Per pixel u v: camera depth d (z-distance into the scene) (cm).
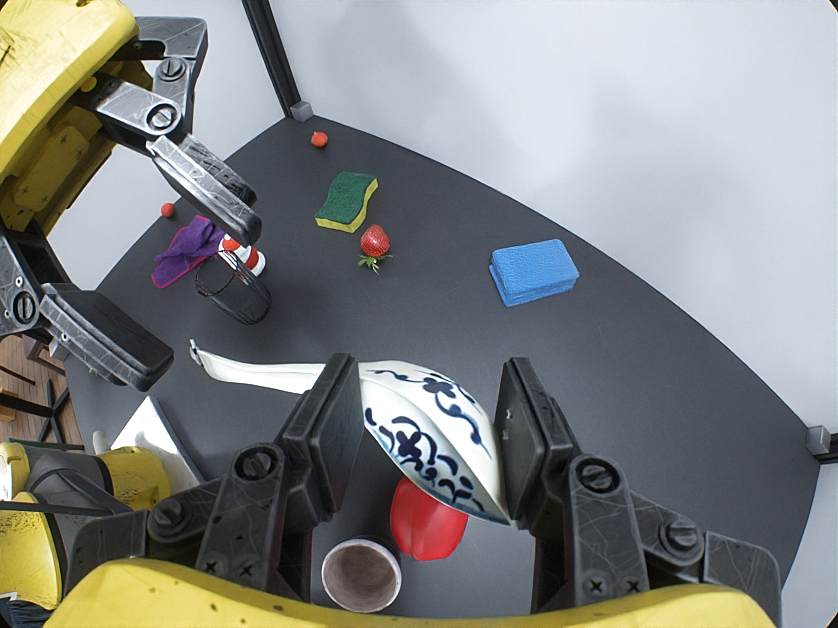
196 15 31.8
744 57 11.5
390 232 44.8
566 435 5.6
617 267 40.3
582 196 37.0
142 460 26.9
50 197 5.4
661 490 27.0
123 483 22.5
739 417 28.9
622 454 29.6
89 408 34.5
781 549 18.3
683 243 30.0
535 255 38.9
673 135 22.2
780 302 22.5
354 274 42.0
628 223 34.6
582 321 37.1
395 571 21.4
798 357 23.1
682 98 18.7
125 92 5.0
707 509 24.6
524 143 36.9
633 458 29.2
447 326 38.0
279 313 40.1
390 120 49.8
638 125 24.3
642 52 18.2
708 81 15.6
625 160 28.6
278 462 5.2
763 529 20.9
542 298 38.8
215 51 40.0
